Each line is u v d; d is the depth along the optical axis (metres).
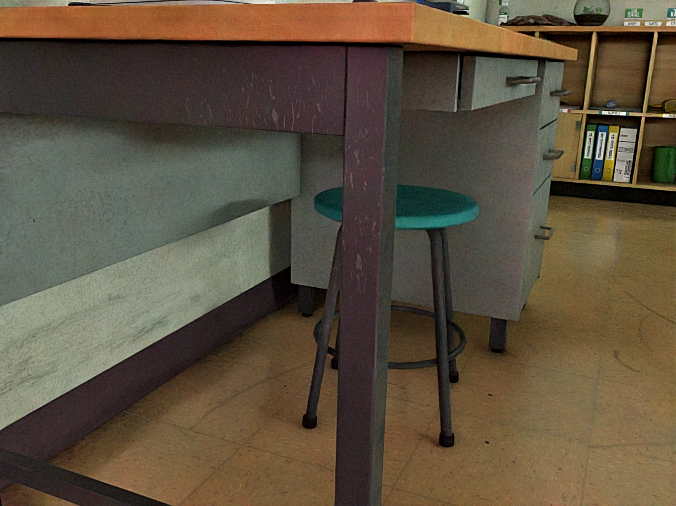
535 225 1.713
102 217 1.128
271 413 1.391
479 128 1.573
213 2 0.749
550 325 1.900
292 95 0.604
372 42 0.533
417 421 1.374
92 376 1.308
